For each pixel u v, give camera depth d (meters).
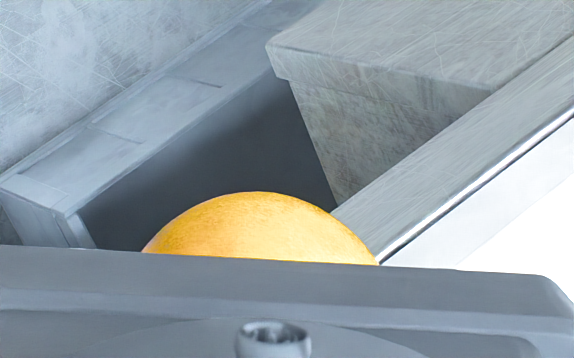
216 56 1.173
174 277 0.227
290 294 0.223
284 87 1.262
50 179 1.095
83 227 1.043
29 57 1.128
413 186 0.501
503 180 0.488
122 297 0.218
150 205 1.206
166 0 1.188
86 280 0.223
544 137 0.506
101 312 0.217
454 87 0.571
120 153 1.087
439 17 0.624
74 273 0.226
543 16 0.589
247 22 1.201
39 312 0.216
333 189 0.711
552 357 0.219
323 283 0.229
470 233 0.467
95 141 1.122
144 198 1.202
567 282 0.481
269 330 0.137
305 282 0.229
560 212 0.473
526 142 0.504
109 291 0.219
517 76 0.545
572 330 0.219
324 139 0.691
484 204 0.479
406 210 0.489
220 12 1.220
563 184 0.475
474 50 0.584
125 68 1.178
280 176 1.276
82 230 1.043
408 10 0.642
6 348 0.200
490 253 0.459
